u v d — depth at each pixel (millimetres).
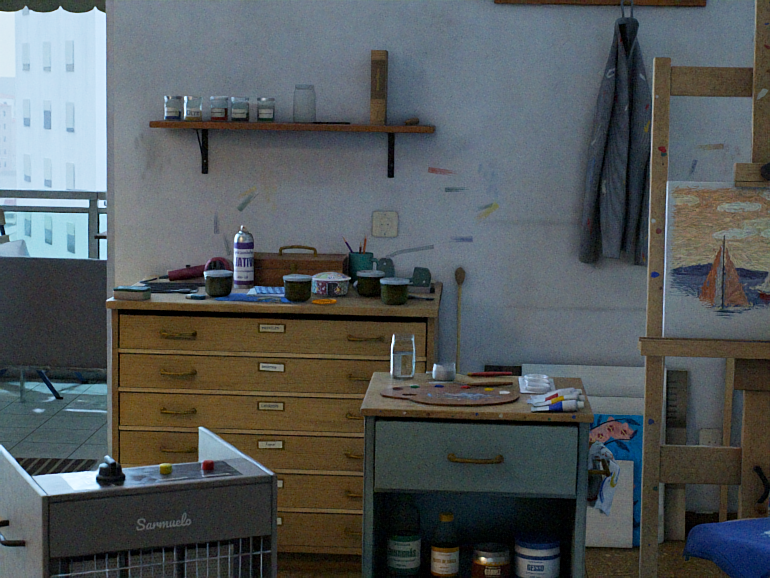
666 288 3732
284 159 5056
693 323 3730
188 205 5093
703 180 4986
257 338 4513
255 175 5068
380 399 3364
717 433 5076
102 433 6384
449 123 5011
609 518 4930
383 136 5028
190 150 5070
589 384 5043
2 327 6220
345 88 5016
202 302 4492
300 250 5090
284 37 5007
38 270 6179
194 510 2732
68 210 7474
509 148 5010
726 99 4951
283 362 4517
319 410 4529
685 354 3664
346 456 4539
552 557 3384
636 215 4893
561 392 3347
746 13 4914
